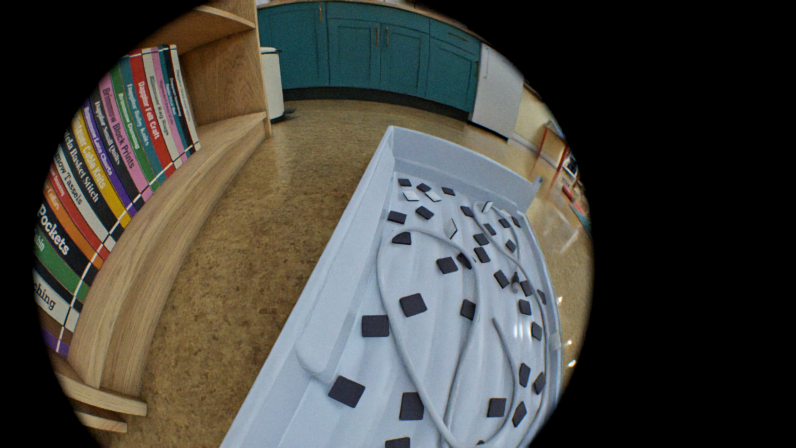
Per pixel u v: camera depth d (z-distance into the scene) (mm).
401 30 614
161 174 261
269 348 208
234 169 440
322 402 170
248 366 196
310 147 529
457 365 174
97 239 153
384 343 199
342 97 1194
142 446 112
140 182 218
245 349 207
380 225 252
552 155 1125
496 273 233
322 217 331
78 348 95
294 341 113
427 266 255
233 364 197
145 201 238
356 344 205
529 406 107
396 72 923
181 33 158
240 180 432
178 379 180
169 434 135
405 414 147
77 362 85
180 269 281
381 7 475
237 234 319
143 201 232
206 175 330
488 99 811
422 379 172
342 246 158
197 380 182
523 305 193
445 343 190
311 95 1200
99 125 105
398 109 1022
